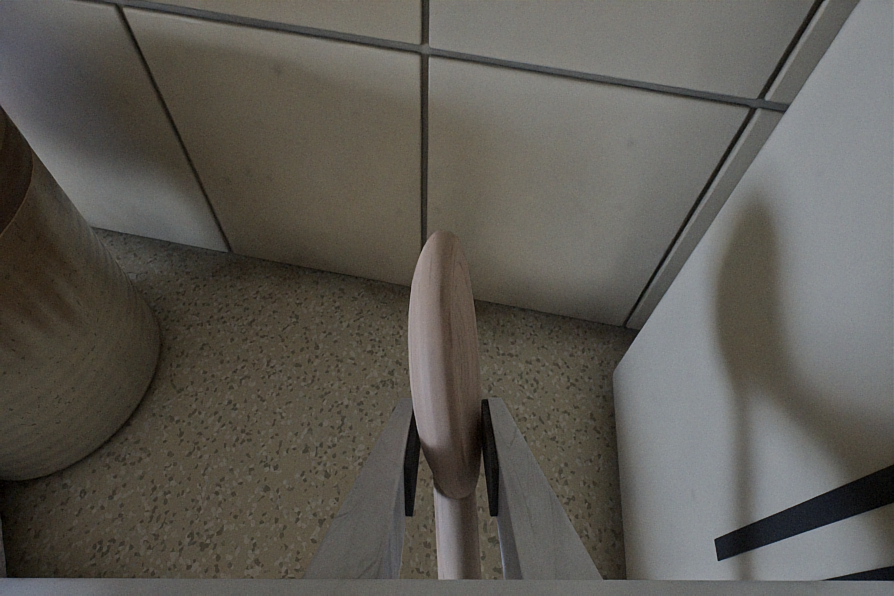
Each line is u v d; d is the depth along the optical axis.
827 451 0.112
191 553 0.227
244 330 0.294
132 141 0.259
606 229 0.247
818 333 0.119
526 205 0.244
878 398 0.100
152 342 0.270
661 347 0.211
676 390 0.192
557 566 0.071
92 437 0.240
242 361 0.283
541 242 0.262
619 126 0.202
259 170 0.258
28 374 0.196
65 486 0.240
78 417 0.227
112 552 0.225
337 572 0.070
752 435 0.140
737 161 0.204
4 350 0.184
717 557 0.149
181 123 0.243
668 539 0.183
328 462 0.254
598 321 0.308
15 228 0.177
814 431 0.116
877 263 0.104
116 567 0.222
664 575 0.182
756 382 0.141
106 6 0.202
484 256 0.279
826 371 0.115
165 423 0.260
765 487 0.131
